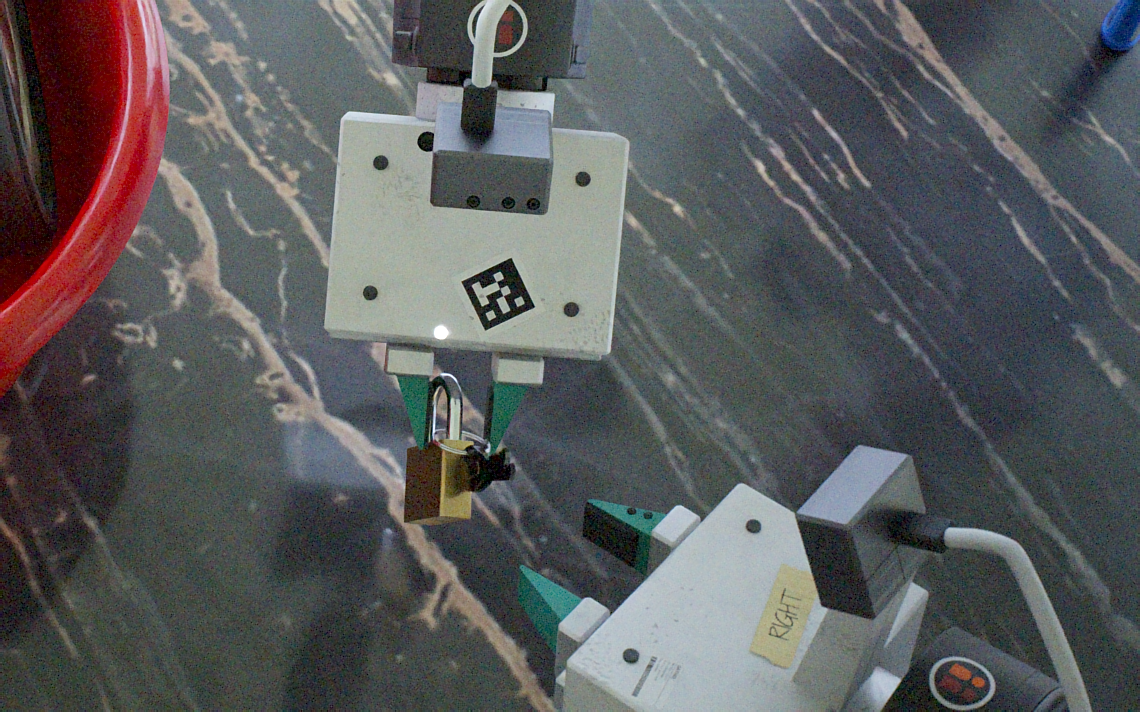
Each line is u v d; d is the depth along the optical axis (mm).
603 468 984
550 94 882
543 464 982
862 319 1049
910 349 1041
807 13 1166
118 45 924
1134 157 1131
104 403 977
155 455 964
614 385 1011
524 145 769
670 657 798
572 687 806
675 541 852
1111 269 1084
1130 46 1174
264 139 1075
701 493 982
